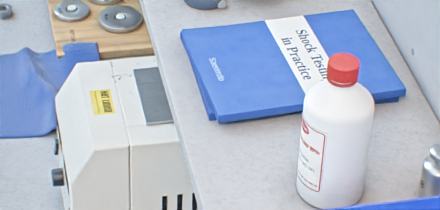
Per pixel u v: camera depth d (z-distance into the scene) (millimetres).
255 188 1335
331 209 1200
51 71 2258
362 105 1243
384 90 1449
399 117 1444
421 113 1452
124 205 1768
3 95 2195
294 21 1561
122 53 2299
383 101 1463
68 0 2407
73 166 1734
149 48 2304
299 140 1404
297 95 1435
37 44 2329
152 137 1718
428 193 1310
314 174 1284
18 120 2140
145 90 1795
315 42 1524
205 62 1483
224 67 1476
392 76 1472
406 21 1525
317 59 1495
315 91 1255
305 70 1476
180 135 1416
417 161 1381
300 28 1548
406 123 1435
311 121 1252
